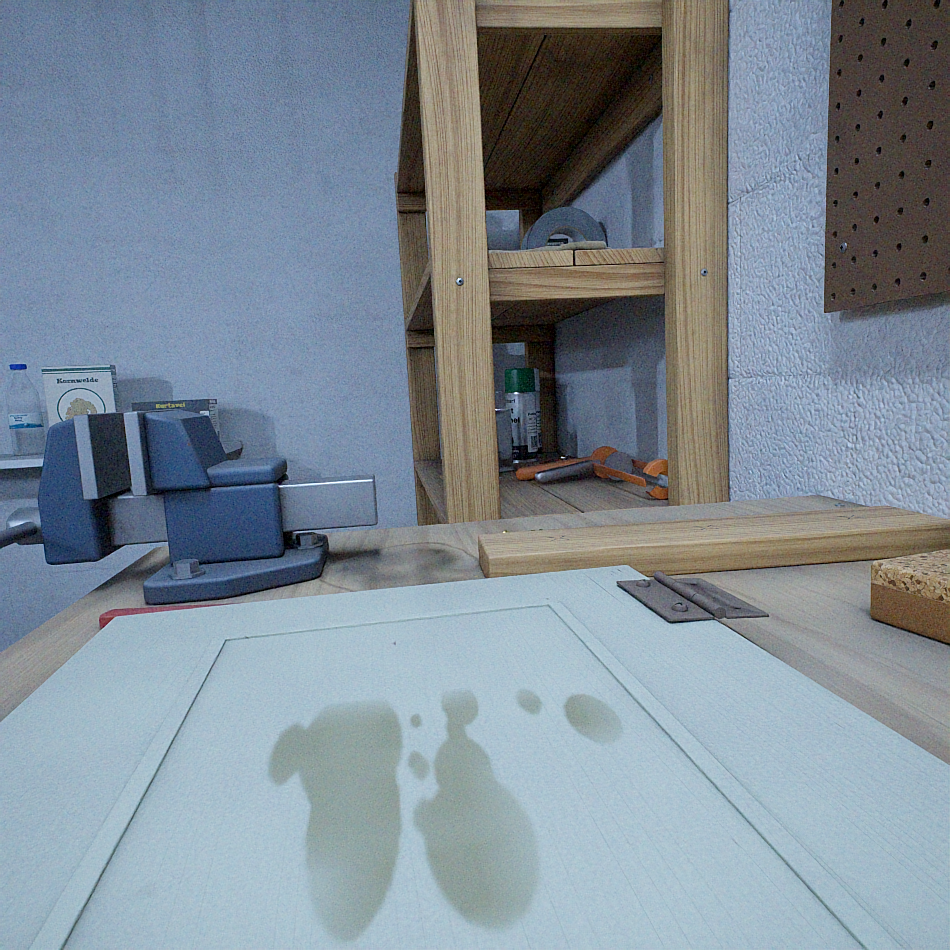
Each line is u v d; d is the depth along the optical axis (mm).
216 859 164
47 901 155
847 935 133
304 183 1811
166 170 1764
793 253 724
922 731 242
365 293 1861
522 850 159
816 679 285
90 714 245
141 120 1745
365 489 507
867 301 583
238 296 1820
